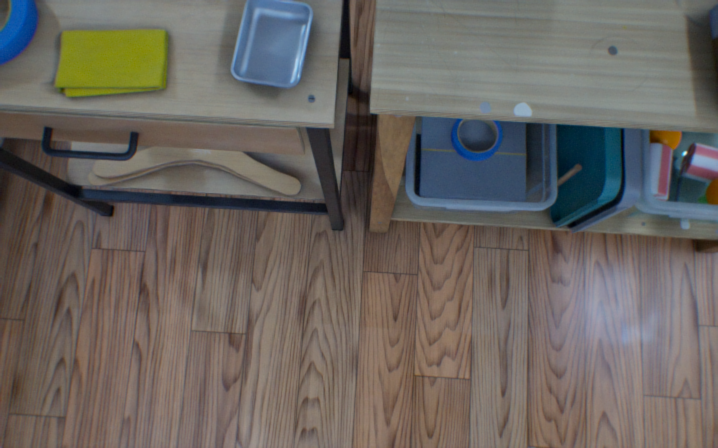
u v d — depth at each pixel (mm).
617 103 617
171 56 674
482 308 1368
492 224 1234
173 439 1317
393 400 1330
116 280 1386
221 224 1411
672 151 1141
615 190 960
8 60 671
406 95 620
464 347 1352
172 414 1327
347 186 1427
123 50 667
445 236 1402
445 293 1376
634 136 966
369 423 1321
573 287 1377
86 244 1403
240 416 1325
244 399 1332
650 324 1359
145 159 1213
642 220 1233
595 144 1057
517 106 617
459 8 639
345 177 1431
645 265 1385
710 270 1382
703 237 1227
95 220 1414
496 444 1311
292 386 1337
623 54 628
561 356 1346
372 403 1329
